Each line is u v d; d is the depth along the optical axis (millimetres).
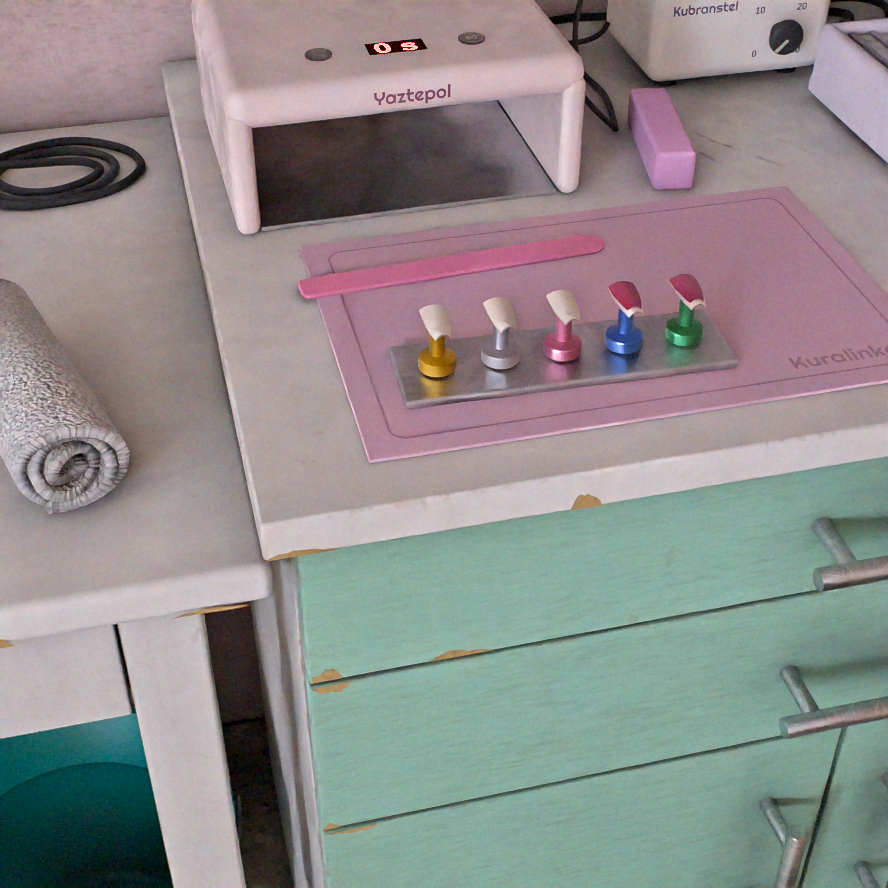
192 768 761
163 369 761
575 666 733
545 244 778
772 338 710
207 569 636
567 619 709
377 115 910
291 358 699
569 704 752
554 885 858
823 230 796
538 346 695
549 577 686
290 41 793
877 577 679
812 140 891
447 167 854
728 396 670
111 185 916
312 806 803
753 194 830
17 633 623
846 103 893
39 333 704
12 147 972
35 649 679
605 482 635
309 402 670
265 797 1459
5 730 708
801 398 672
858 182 846
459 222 808
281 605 801
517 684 731
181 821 787
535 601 694
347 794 752
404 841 791
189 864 813
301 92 750
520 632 706
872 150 880
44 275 838
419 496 615
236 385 681
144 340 783
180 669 712
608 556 687
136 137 984
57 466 640
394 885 816
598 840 839
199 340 783
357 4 836
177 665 710
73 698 706
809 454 656
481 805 788
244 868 1391
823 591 678
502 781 779
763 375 684
